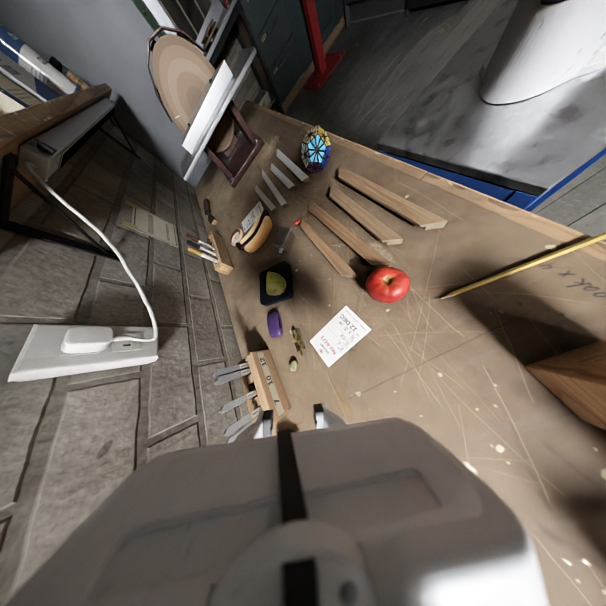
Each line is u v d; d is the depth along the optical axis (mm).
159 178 691
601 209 633
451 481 64
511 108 249
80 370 185
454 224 217
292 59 1824
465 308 194
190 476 73
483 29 295
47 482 141
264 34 1611
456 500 58
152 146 774
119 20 534
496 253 189
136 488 69
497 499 54
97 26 525
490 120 260
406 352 217
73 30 513
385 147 362
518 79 232
